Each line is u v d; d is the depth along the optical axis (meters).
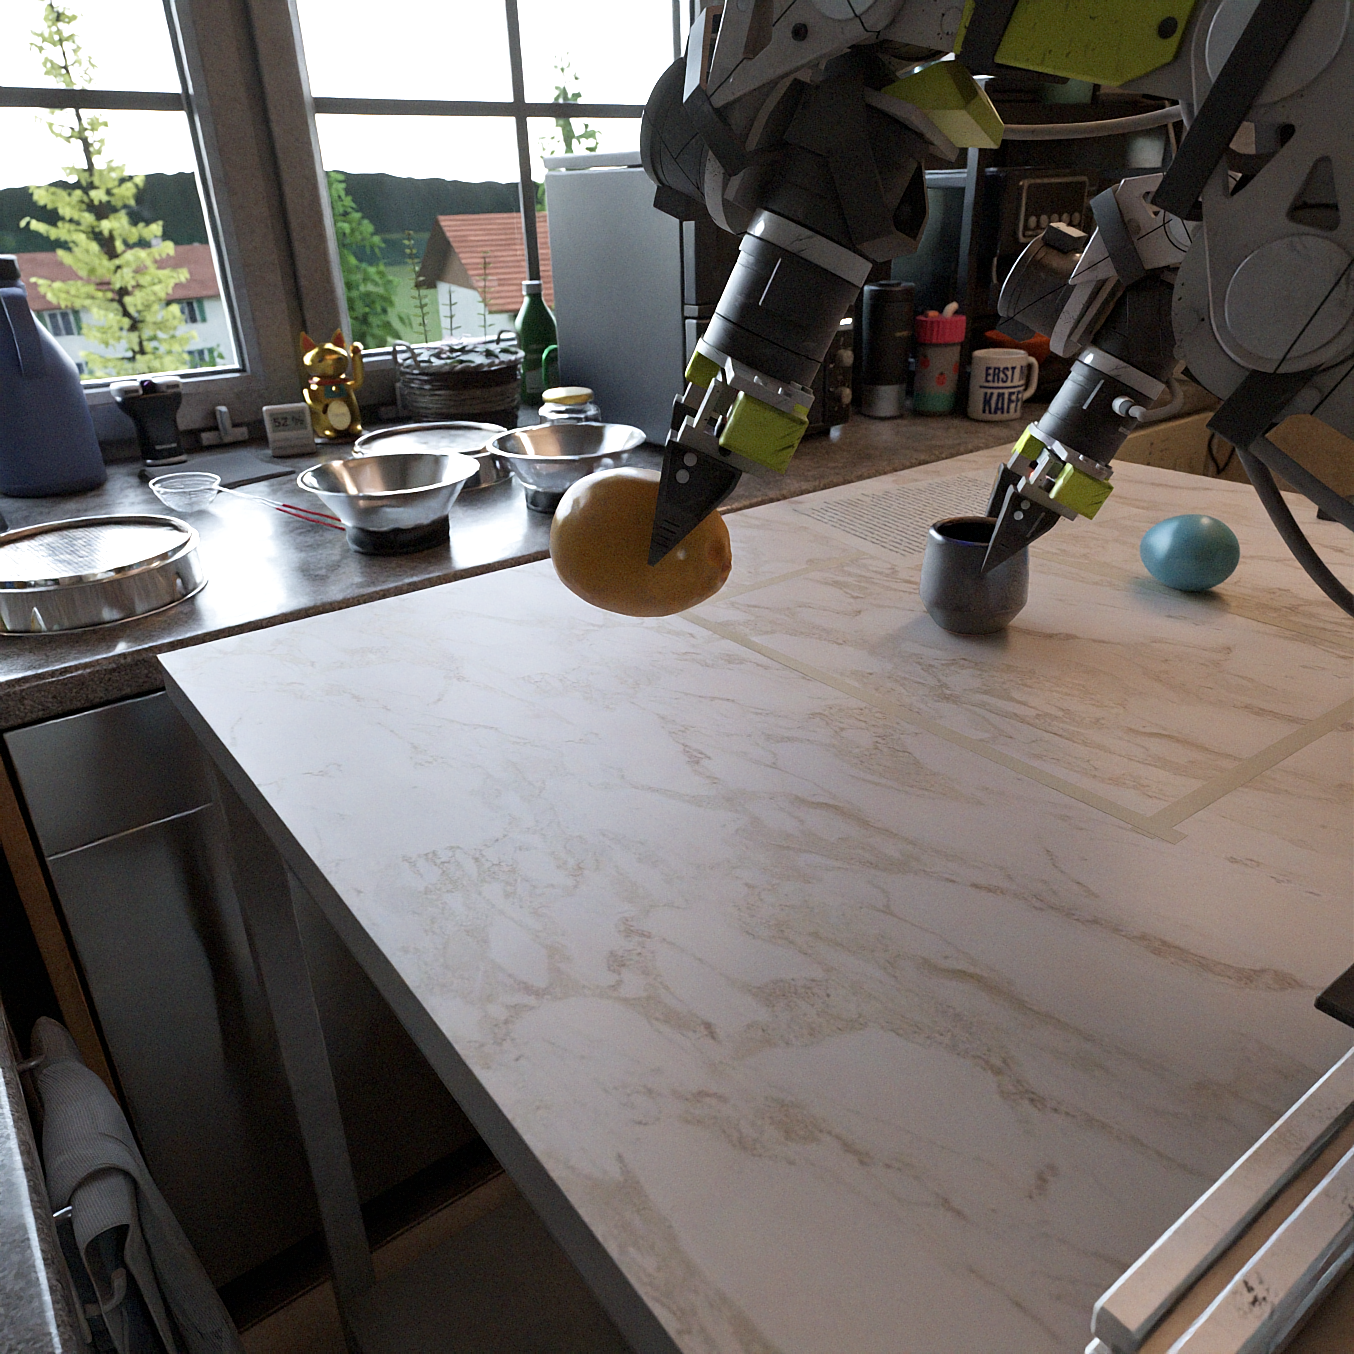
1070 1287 0.314
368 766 0.609
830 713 0.652
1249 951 0.445
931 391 1.645
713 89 0.434
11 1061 0.493
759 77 0.420
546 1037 0.410
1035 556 0.908
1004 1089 0.381
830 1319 0.307
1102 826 0.532
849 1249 0.326
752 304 0.455
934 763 0.593
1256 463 0.367
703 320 1.343
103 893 0.960
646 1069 0.394
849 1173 0.351
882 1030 0.409
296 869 0.567
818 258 0.442
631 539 0.482
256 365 1.616
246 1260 1.194
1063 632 0.756
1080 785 0.568
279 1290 1.284
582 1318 1.004
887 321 1.588
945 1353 0.298
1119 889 0.485
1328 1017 0.410
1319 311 0.329
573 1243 0.354
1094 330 0.696
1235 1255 0.295
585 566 0.495
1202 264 0.355
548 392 1.353
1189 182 0.339
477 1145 1.461
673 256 1.338
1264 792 0.556
